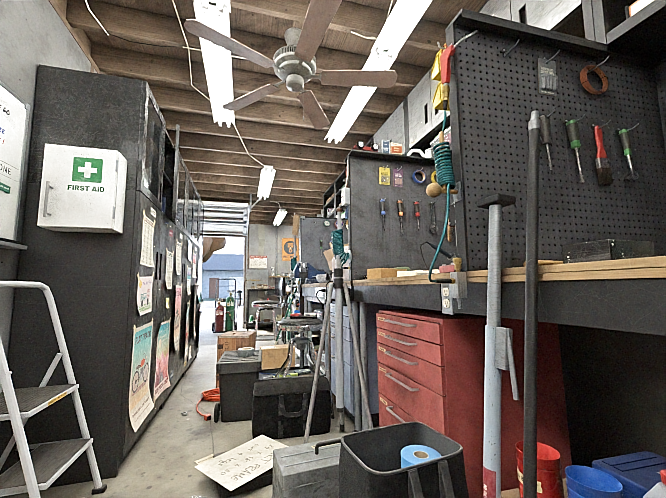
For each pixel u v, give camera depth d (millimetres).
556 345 1257
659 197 1222
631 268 567
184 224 3023
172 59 2475
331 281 2526
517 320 1223
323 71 1976
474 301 949
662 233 1203
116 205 1577
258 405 1893
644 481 824
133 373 1666
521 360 1206
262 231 7565
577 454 1578
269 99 3025
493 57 1086
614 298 596
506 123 1067
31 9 1613
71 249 1598
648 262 543
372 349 2101
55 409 1508
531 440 676
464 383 1131
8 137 1447
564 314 686
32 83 1625
